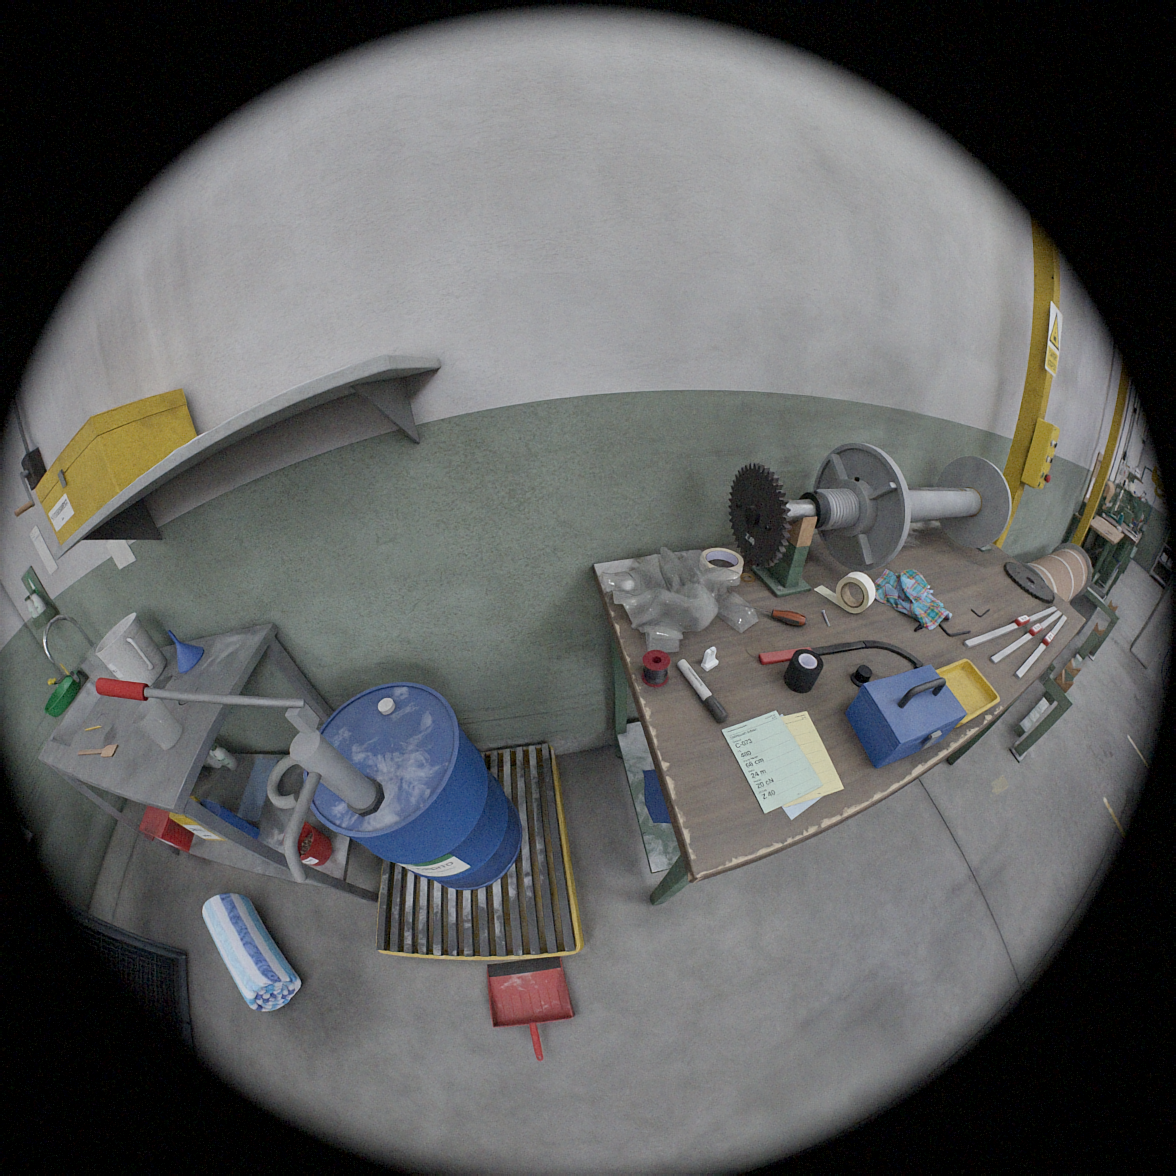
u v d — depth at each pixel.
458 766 0.647
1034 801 0.636
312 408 0.546
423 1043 0.510
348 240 0.364
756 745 0.449
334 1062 0.369
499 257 0.450
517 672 1.073
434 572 0.826
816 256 0.454
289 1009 0.483
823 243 0.431
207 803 0.756
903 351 0.580
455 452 0.666
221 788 1.010
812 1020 0.458
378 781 0.596
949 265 0.386
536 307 0.519
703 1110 0.300
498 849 0.834
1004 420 0.690
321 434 0.582
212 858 0.747
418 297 0.469
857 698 0.428
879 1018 0.367
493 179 0.347
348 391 0.463
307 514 0.676
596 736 1.363
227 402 0.476
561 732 1.310
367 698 0.773
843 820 0.337
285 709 1.055
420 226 0.383
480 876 0.816
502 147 0.304
